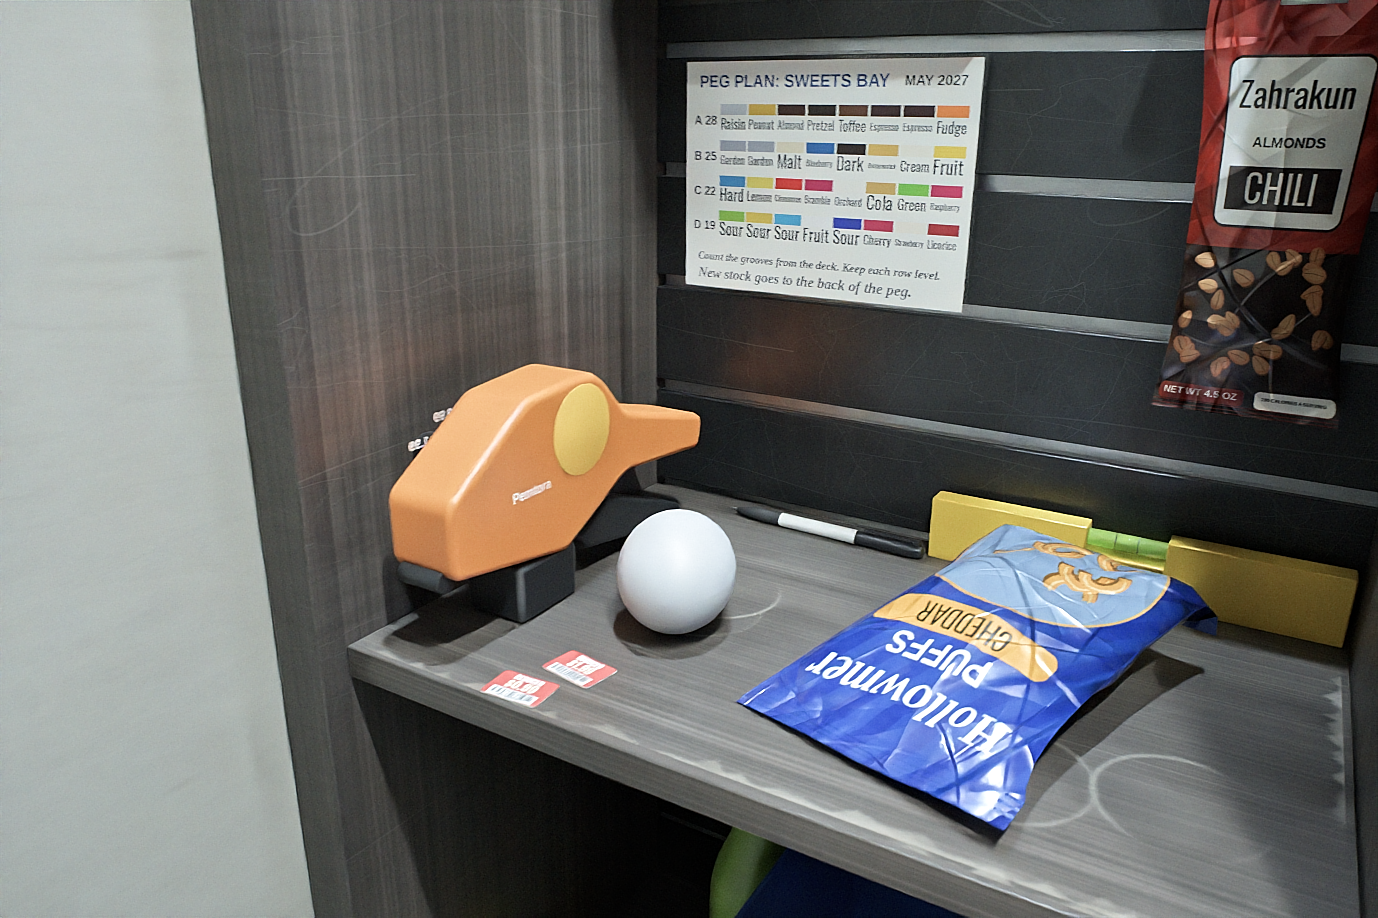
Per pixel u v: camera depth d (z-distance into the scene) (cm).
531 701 47.5
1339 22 46.3
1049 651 45.0
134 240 42.9
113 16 40.5
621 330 69.3
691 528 52.1
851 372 66.3
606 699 48.0
